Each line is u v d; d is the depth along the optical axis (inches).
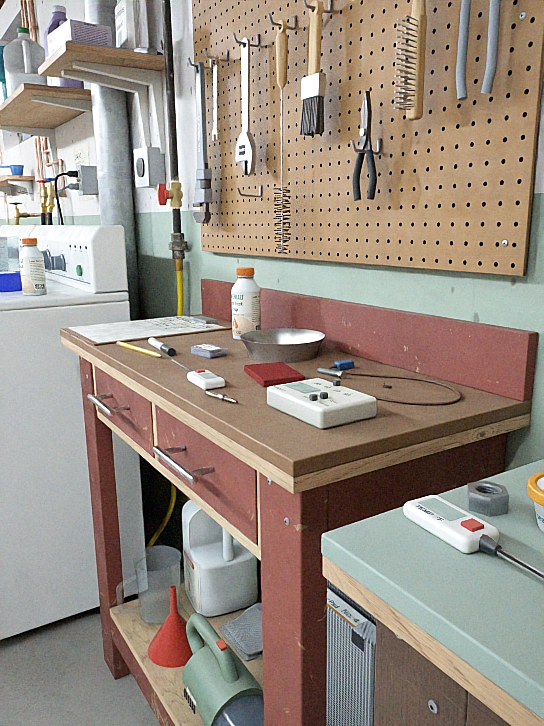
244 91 47.07
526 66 28.61
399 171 36.27
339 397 28.82
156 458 41.21
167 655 50.08
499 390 32.28
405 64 34.82
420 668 17.19
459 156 32.46
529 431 32.02
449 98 32.54
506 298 32.15
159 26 63.59
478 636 13.86
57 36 61.78
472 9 30.68
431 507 18.77
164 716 46.97
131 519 68.46
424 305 37.13
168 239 68.93
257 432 27.26
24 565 63.04
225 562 55.25
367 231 39.32
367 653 37.77
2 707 56.42
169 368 39.35
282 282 50.16
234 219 53.80
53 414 61.72
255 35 47.27
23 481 61.39
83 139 90.80
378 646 18.71
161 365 40.20
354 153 39.41
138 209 75.59
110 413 43.26
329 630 41.00
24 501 61.81
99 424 53.73
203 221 55.12
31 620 64.53
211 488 33.99
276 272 50.74
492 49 28.40
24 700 57.17
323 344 45.05
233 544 57.04
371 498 28.33
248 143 47.11
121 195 73.65
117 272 62.47
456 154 32.61
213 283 59.00
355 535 18.30
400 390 33.58
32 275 60.12
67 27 59.45
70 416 62.66
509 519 19.15
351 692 39.80
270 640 30.20
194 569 55.38
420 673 17.22
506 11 29.12
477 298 33.72
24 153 125.91
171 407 34.31
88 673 60.37
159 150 66.33
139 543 69.55
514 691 12.93
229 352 43.86
